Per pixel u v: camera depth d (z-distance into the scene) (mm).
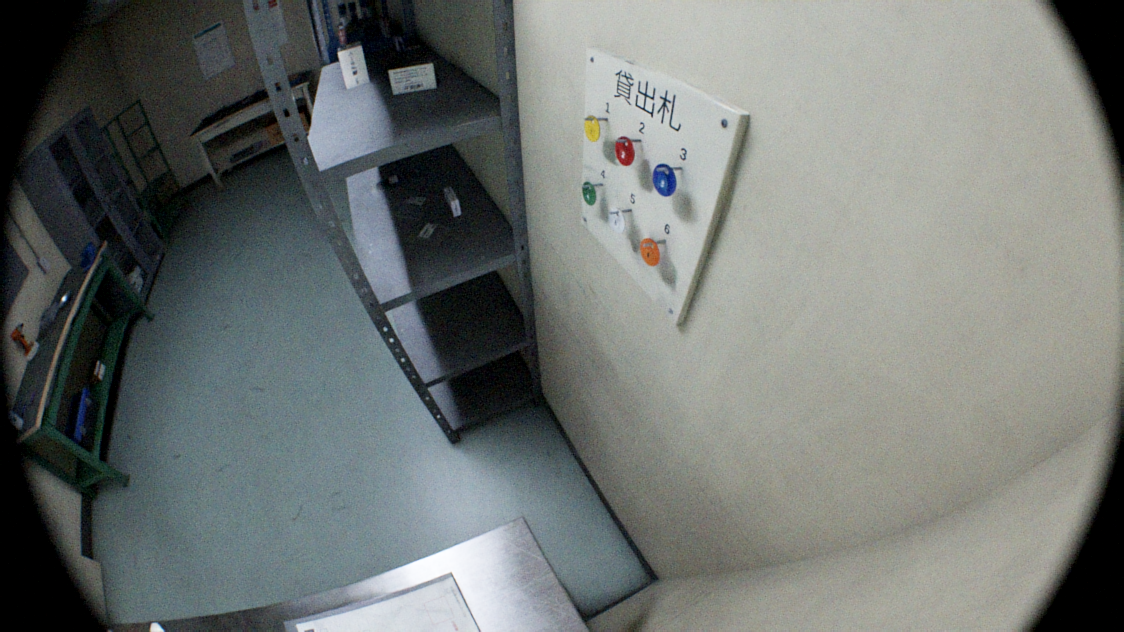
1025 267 119
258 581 1032
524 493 1438
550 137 647
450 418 1525
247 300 2093
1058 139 73
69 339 943
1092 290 72
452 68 991
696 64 309
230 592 953
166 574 878
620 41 383
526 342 1315
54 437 633
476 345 1291
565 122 579
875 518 276
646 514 965
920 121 158
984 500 153
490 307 1402
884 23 146
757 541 497
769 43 233
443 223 1091
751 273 360
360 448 1523
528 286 1117
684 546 792
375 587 436
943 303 184
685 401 570
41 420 566
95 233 1395
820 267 281
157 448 1319
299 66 3248
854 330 267
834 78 201
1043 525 72
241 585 994
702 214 375
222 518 1180
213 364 1745
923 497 219
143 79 2027
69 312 965
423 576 458
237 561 1064
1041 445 111
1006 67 87
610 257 623
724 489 546
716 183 340
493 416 1663
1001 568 83
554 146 648
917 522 225
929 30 121
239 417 1548
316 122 778
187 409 1523
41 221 899
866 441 277
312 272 2262
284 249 2430
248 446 1452
